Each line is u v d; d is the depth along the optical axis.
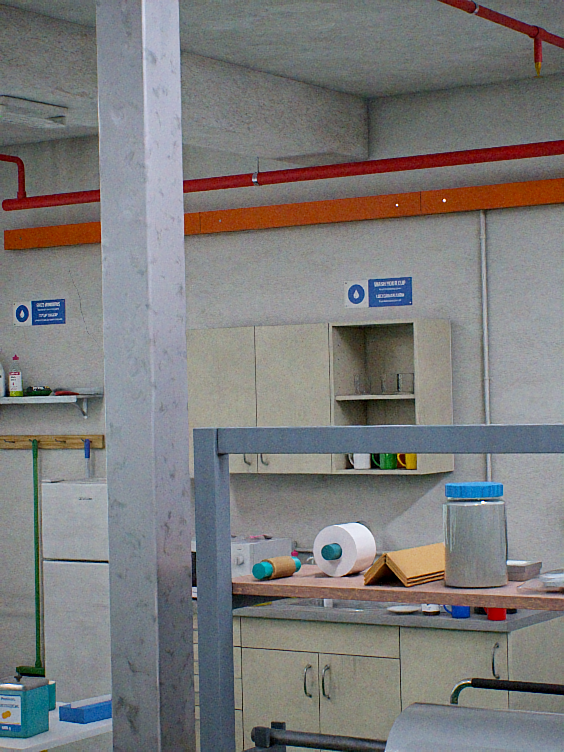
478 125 7.695
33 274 9.111
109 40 2.745
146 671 2.710
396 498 7.928
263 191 8.319
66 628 8.143
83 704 5.958
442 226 7.794
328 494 8.127
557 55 7.048
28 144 9.126
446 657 7.164
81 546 8.092
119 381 2.737
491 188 7.578
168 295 2.744
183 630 2.755
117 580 2.741
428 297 7.834
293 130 7.444
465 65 7.218
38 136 8.900
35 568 9.014
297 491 8.221
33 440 9.029
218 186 8.071
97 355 8.879
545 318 7.522
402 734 2.560
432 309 7.823
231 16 6.174
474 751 2.486
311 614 7.474
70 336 8.976
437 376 7.648
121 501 2.736
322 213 8.051
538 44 5.898
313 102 7.589
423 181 7.846
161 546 2.711
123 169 2.731
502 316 7.634
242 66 7.123
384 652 7.324
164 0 2.755
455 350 7.761
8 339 9.208
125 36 2.728
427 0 5.993
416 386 7.503
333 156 7.861
